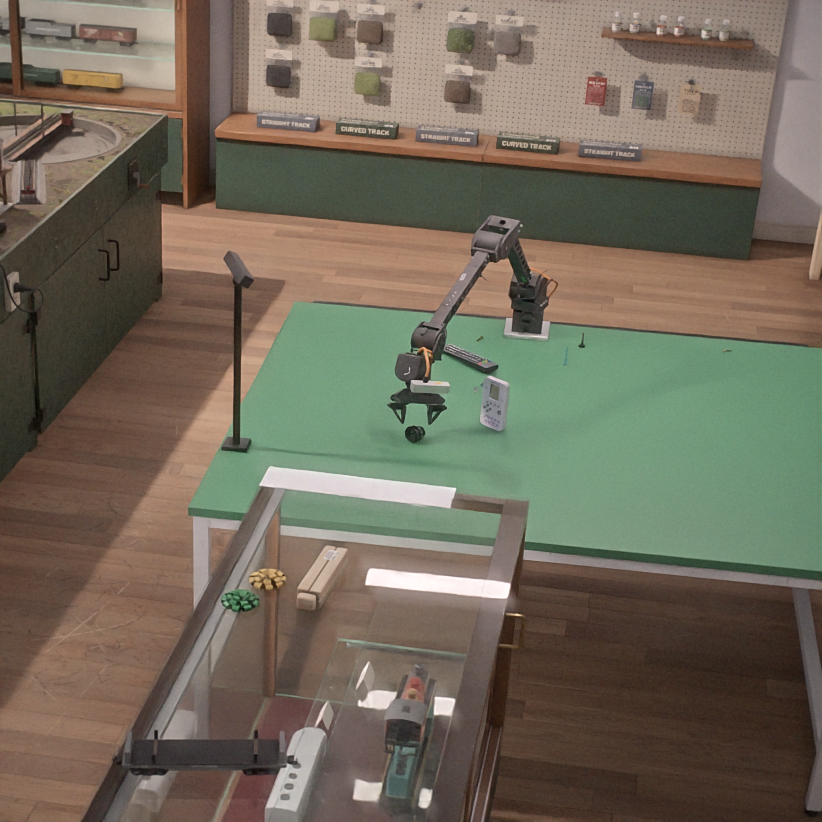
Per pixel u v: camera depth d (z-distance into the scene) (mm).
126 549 4972
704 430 4259
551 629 4687
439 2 7454
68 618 4624
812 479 4041
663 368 4602
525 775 4091
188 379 6076
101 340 6033
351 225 7674
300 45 7655
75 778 4000
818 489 3995
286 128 7636
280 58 7650
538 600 4822
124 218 6103
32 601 4693
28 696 4288
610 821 3951
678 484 3985
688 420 4308
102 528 5078
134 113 6481
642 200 7439
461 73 7546
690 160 7498
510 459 4062
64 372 5680
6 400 5176
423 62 7599
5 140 6242
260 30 7651
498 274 7193
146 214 6367
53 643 4510
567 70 7509
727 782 4103
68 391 5748
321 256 7290
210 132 7968
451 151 7454
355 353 4596
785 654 4628
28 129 6204
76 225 5600
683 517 3839
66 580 4801
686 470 4053
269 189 7707
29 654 4458
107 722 4206
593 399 4397
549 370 4553
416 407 4303
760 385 4529
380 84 7683
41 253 5308
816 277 7301
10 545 4962
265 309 6713
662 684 4469
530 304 4704
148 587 4787
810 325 6831
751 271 7372
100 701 4284
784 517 3861
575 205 7502
